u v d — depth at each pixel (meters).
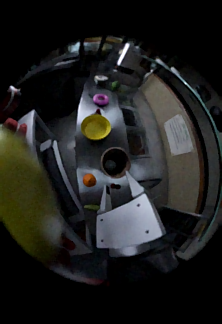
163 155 0.489
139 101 0.519
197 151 0.245
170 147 0.448
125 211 0.117
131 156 0.403
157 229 0.061
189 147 0.299
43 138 0.994
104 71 0.538
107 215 0.134
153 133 0.490
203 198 0.886
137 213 0.100
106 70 0.556
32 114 0.327
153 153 0.459
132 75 0.439
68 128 1.157
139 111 0.484
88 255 0.543
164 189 0.455
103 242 0.086
